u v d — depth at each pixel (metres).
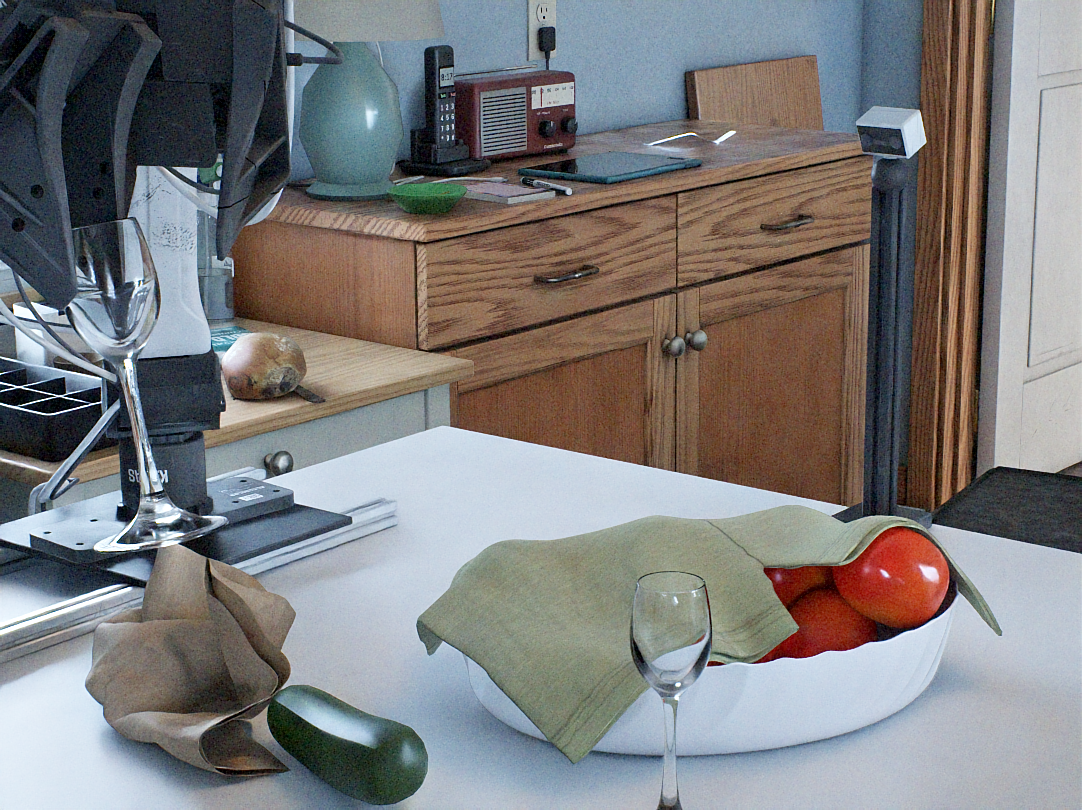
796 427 3.676
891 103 4.405
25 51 0.925
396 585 1.581
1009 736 1.304
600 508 1.762
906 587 1.297
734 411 3.526
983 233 4.929
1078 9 4.537
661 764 1.268
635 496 1.794
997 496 3.170
